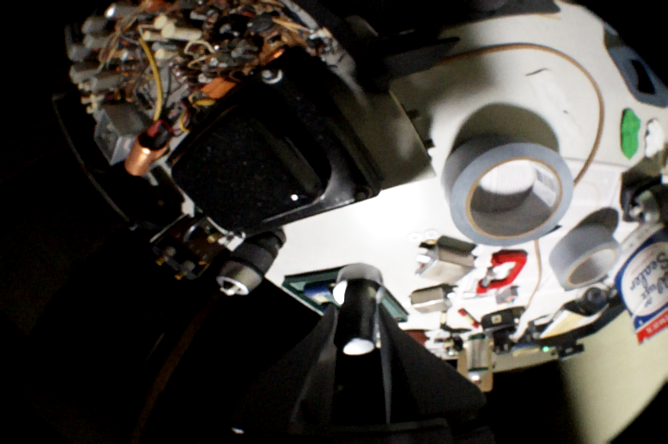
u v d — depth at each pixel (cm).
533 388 69.3
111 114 8.2
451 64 8.9
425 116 12.9
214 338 180.4
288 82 6.5
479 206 17.5
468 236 15.3
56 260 76.0
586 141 8.4
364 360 230.3
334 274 28.8
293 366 5.8
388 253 25.0
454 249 21.7
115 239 255.6
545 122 9.4
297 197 8.6
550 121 9.0
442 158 15.2
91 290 225.1
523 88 8.1
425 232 21.2
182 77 7.0
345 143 8.5
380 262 26.5
